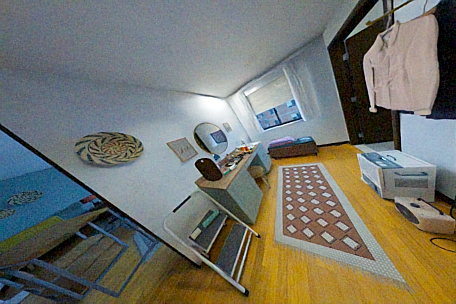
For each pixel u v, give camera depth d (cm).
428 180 72.0
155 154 97.0
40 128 57.5
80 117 69.5
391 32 51.3
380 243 69.6
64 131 63.1
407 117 79.7
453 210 71.4
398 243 66.9
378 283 56.8
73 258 116.5
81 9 46.3
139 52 73.6
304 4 86.3
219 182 106.5
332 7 101.2
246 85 219.4
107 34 57.7
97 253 134.9
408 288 52.6
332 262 69.5
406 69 49.8
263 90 207.0
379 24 111.7
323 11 101.8
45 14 44.0
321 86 170.7
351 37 123.7
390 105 65.0
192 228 101.4
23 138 53.1
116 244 168.0
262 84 199.4
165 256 117.3
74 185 285.4
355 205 95.9
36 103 58.9
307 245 81.9
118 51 68.0
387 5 63.7
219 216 96.6
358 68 134.0
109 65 74.5
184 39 76.7
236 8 69.7
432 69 42.2
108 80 85.9
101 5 47.3
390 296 52.4
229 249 83.5
